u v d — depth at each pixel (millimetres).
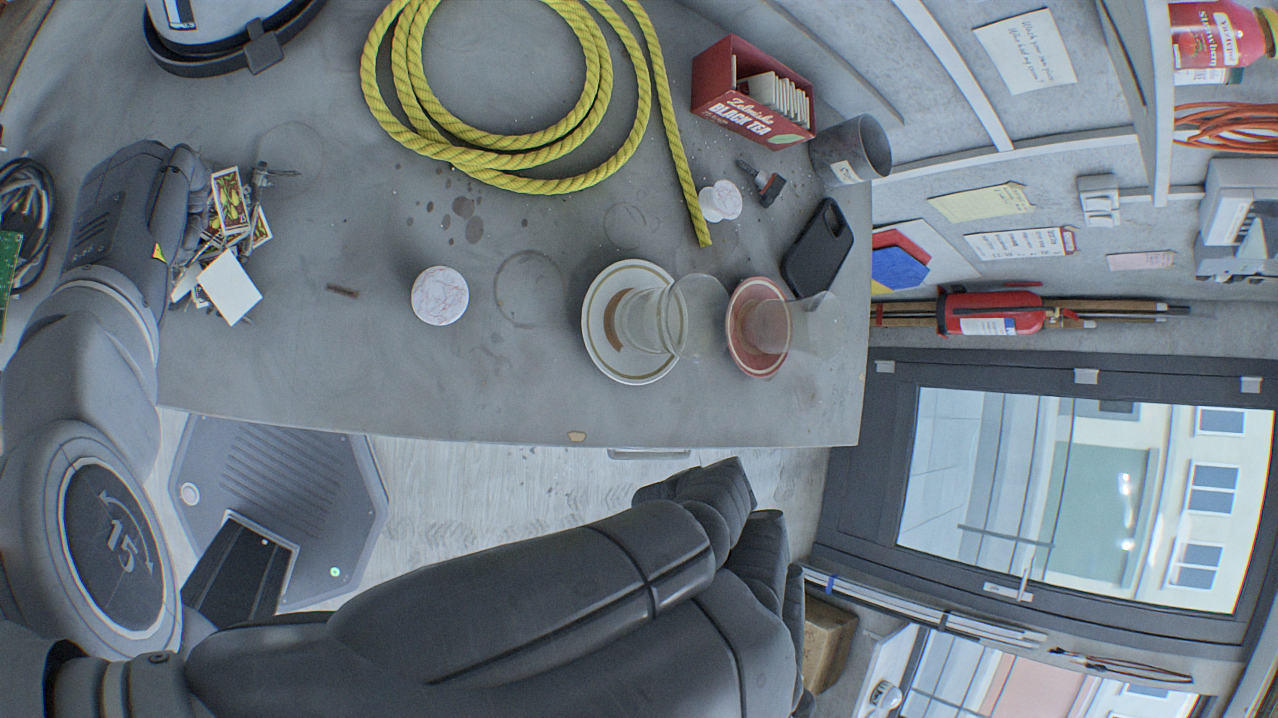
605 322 379
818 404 556
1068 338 1215
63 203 109
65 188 108
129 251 87
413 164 287
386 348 285
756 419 491
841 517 1982
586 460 1370
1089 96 358
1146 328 947
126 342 74
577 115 347
